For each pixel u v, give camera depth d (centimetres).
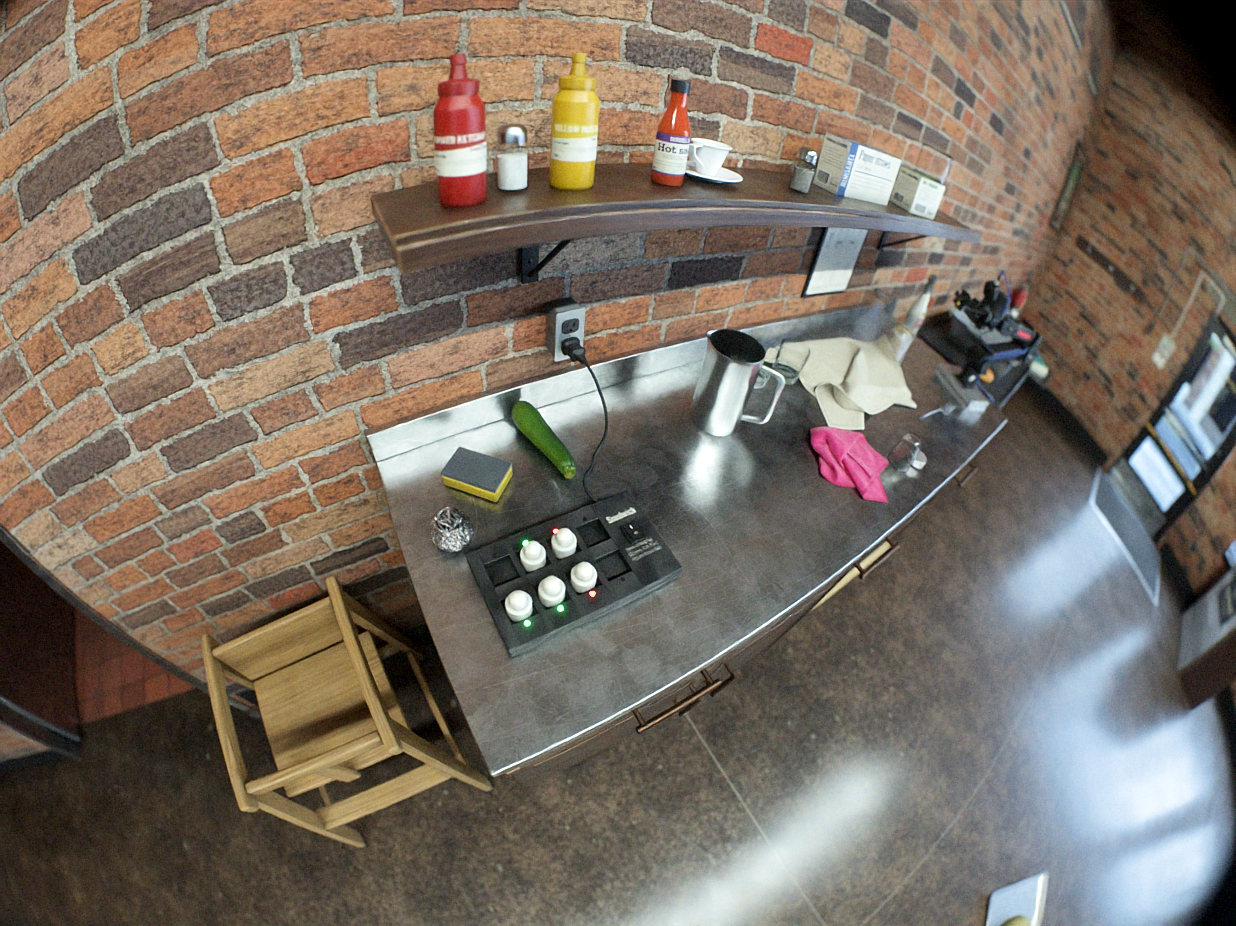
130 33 14.9
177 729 114.1
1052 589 174.1
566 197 49.5
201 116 30.3
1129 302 180.8
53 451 41.9
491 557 69.1
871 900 94.4
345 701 92.3
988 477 227.2
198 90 27.5
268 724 85.1
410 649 131.9
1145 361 182.1
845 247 105.5
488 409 89.1
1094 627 155.5
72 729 91.0
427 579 69.7
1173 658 126.2
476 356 81.2
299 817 75.0
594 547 71.4
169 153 30.8
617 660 63.8
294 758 81.4
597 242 75.3
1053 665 144.8
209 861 86.5
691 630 67.2
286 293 54.6
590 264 78.2
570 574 69.7
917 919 84.7
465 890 101.2
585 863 110.1
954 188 108.1
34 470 40.3
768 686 149.1
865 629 163.4
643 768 130.6
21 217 19.2
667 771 130.1
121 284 37.3
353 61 36.2
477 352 80.7
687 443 92.0
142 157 28.5
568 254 74.5
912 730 134.8
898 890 94.7
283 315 56.7
